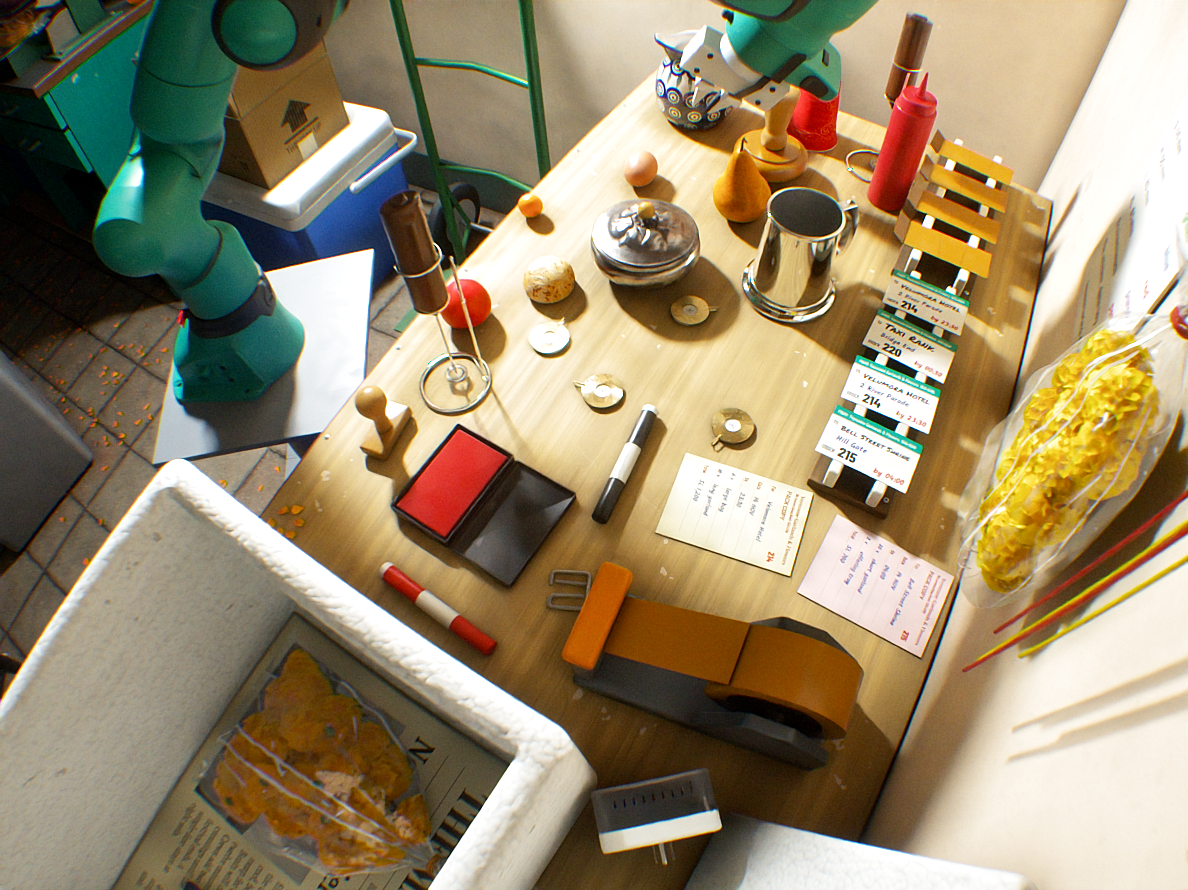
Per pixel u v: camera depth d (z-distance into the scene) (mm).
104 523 1469
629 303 796
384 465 701
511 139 1645
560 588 647
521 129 1601
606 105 1430
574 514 680
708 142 936
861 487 684
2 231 2014
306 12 446
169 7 451
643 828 447
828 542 668
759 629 504
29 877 372
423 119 1375
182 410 922
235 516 402
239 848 502
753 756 582
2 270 1906
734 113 971
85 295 1817
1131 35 677
